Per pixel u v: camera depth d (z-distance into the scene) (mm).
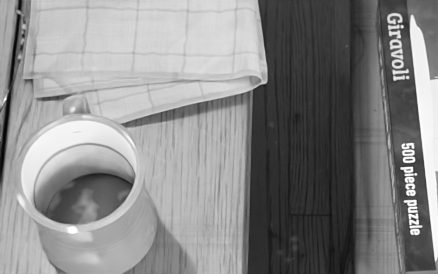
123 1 955
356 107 1280
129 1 955
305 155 1762
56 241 829
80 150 859
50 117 929
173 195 902
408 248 1158
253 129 1779
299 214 1726
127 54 939
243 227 892
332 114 1786
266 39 1838
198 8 953
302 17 1851
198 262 881
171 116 928
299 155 1762
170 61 936
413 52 1240
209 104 931
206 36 944
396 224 1203
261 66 936
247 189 906
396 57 1238
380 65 1277
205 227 892
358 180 1247
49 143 836
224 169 910
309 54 1826
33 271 881
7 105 940
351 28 1321
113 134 831
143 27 948
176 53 939
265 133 1777
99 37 946
